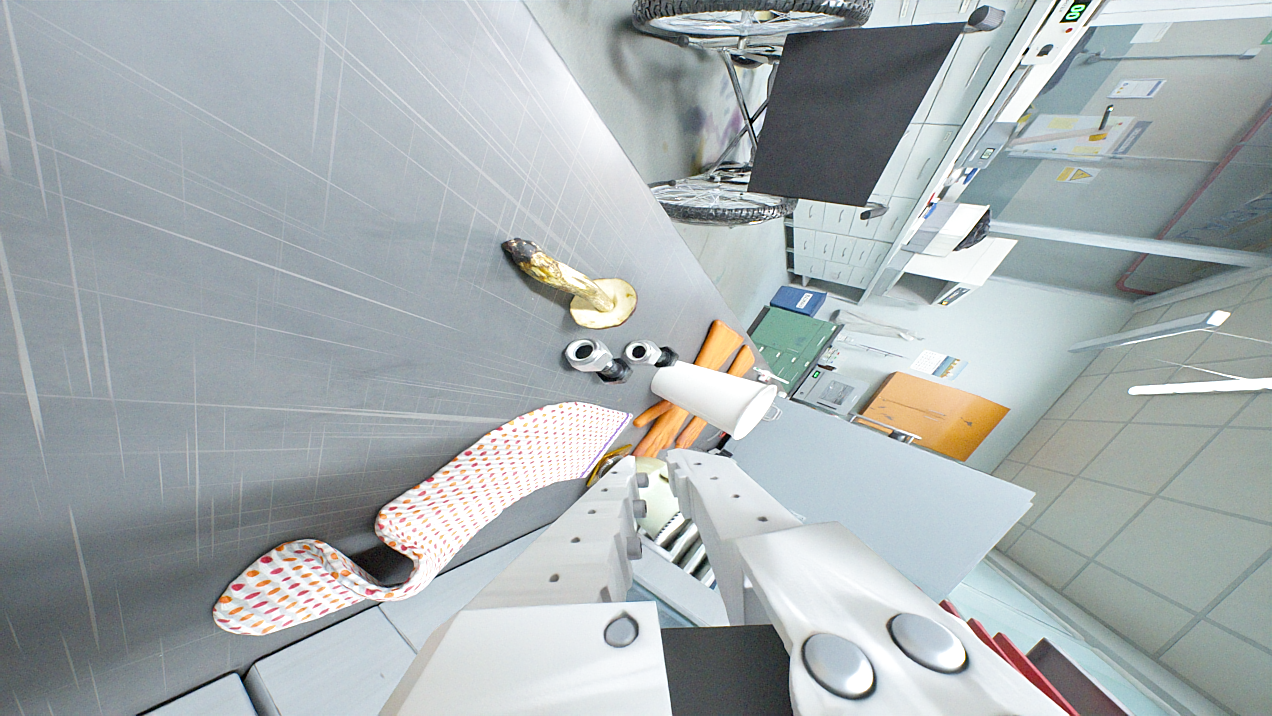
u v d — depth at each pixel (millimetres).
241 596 127
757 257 2865
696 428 574
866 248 2730
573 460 283
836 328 3621
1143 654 1541
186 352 83
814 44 861
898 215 2196
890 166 1832
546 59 104
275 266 86
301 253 88
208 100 65
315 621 169
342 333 105
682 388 303
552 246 147
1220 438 1854
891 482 844
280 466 114
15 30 50
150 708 129
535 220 133
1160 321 2783
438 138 96
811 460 920
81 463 80
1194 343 2377
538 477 253
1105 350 3128
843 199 1055
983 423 3326
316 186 83
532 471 240
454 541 213
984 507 770
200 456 96
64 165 59
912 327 3786
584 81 957
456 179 105
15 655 91
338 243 92
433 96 90
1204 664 1374
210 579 118
